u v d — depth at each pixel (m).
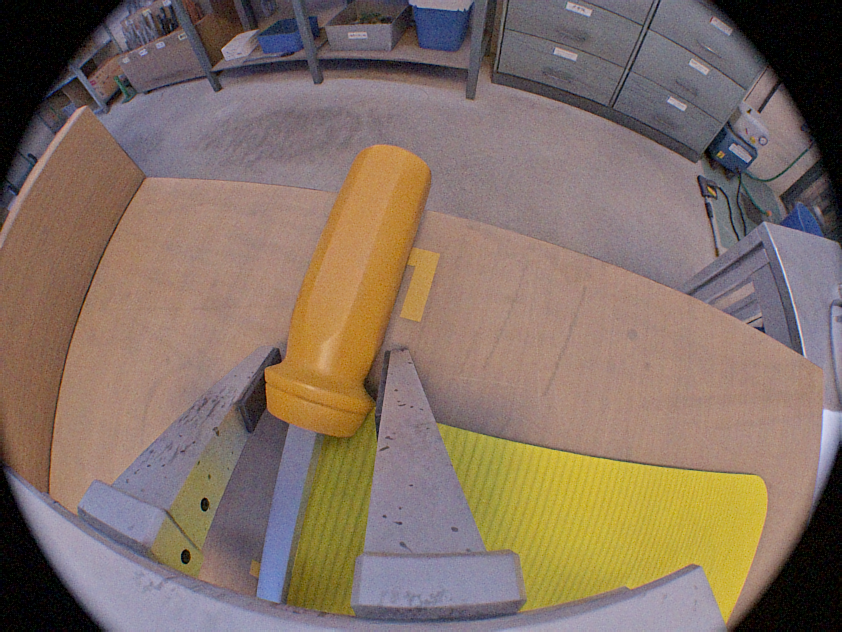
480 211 1.131
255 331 0.133
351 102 1.326
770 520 0.093
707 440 0.114
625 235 1.107
